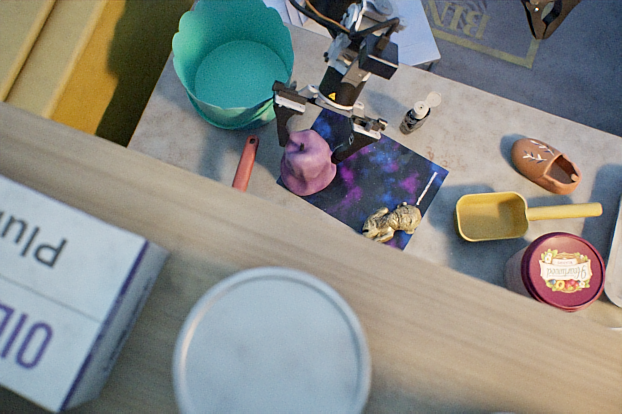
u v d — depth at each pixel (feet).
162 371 1.342
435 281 1.386
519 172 3.006
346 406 1.061
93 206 1.423
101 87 3.121
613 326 2.845
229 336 1.086
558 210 2.795
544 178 2.880
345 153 2.689
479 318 1.369
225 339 1.085
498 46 6.197
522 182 2.994
